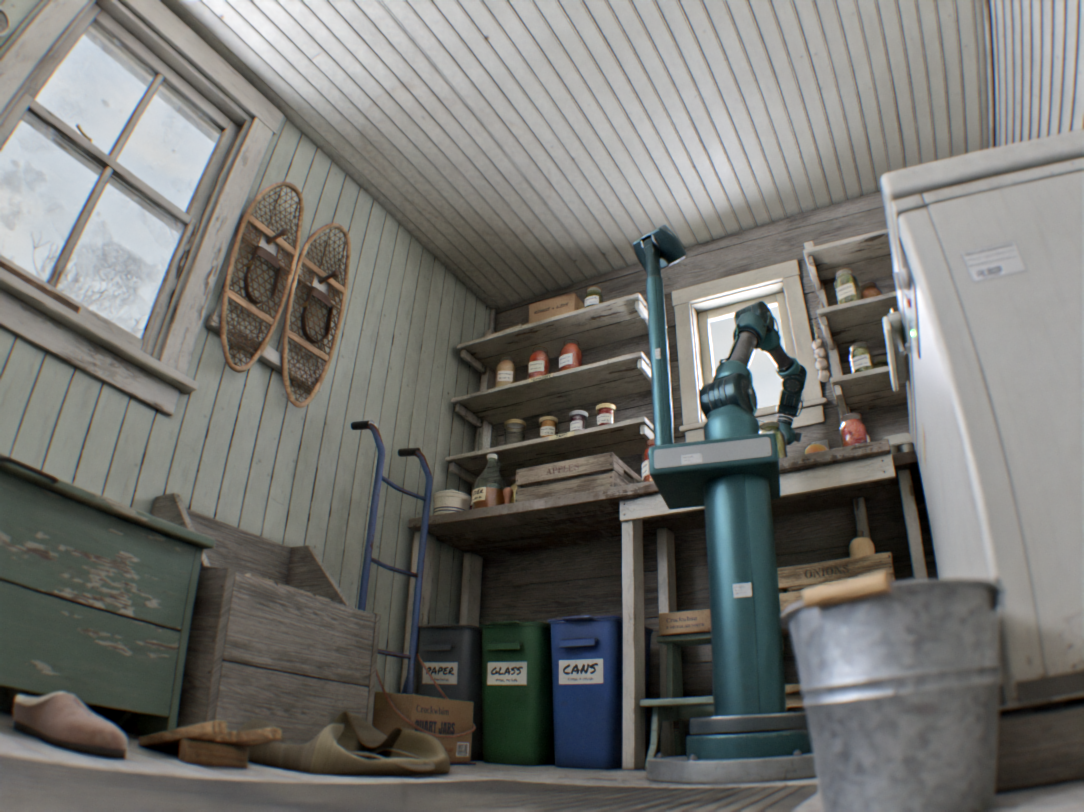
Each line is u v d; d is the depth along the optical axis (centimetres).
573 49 213.5
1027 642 66.3
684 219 289.5
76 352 148.0
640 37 208.8
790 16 197.6
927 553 205.1
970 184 92.6
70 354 146.4
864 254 238.3
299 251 231.5
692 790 107.2
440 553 272.8
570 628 207.9
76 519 111.1
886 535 214.5
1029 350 79.3
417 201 278.7
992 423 78.6
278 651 143.0
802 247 276.6
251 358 198.4
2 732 73.0
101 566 113.9
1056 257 81.6
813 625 65.9
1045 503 71.4
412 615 220.3
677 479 168.9
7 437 129.3
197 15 189.6
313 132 241.8
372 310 263.5
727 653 147.5
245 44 202.8
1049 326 78.9
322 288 236.7
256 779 86.1
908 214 96.4
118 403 159.0
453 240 301.6
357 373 249.0
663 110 237.0
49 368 142.0
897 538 212.4
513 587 277.3
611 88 228.4
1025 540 71.1
